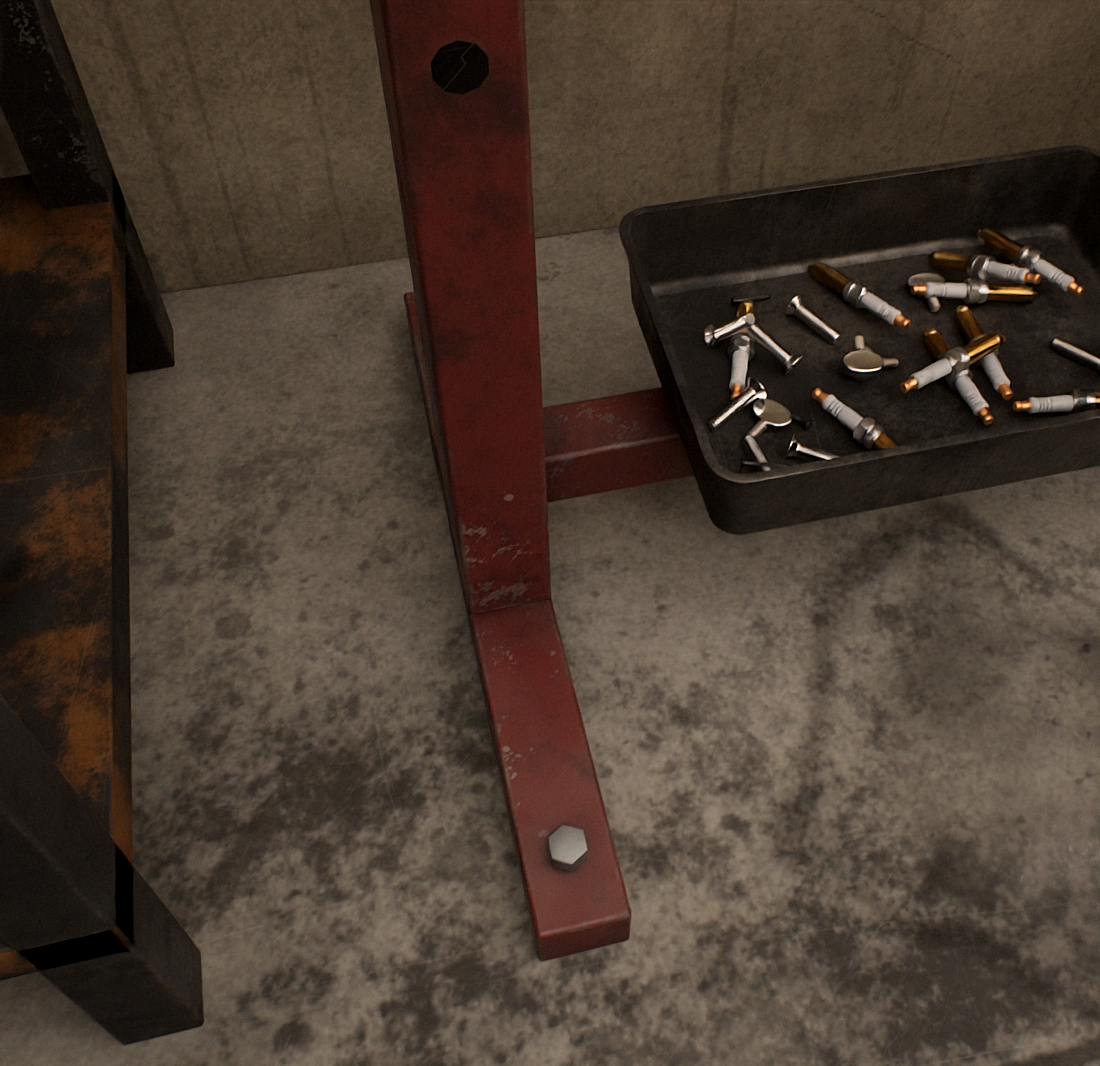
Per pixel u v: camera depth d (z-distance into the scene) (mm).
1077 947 660
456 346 554
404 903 664
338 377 895
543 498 657
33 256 745
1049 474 667
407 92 448
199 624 766
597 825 652
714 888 674
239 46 803
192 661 750
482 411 592
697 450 634
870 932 662
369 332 923
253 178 882
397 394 887
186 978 605
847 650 768
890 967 651
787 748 726
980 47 952
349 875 673
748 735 730
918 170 738
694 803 704
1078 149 755
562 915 623
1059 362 724
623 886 633
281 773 708
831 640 772
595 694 744
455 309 536
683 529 821
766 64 915
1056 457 654
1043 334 738
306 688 741
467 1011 632
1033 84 994
